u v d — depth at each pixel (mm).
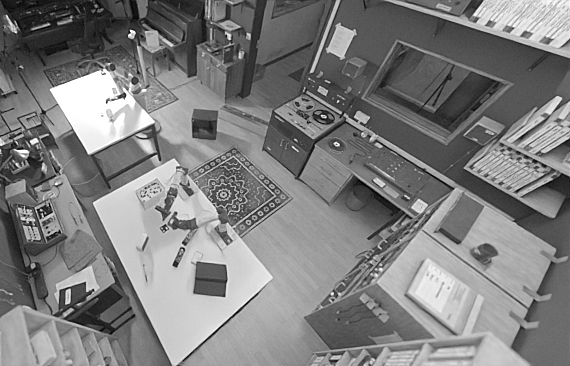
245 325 2511
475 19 1751
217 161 3820
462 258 1550
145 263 2182
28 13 5208
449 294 1388
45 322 1346
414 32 2267
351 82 2940
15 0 4970
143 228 2384
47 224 2339
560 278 1410
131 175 3682
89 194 3471
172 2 4985
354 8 2566
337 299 2029
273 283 2749
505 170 1969
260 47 4955
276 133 3475
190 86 5040
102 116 3304
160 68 5466
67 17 5397
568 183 1934
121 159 3875
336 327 2096
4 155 2971
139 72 5186
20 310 1126
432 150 2582
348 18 2654
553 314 1266
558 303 1294
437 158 2579
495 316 1358
